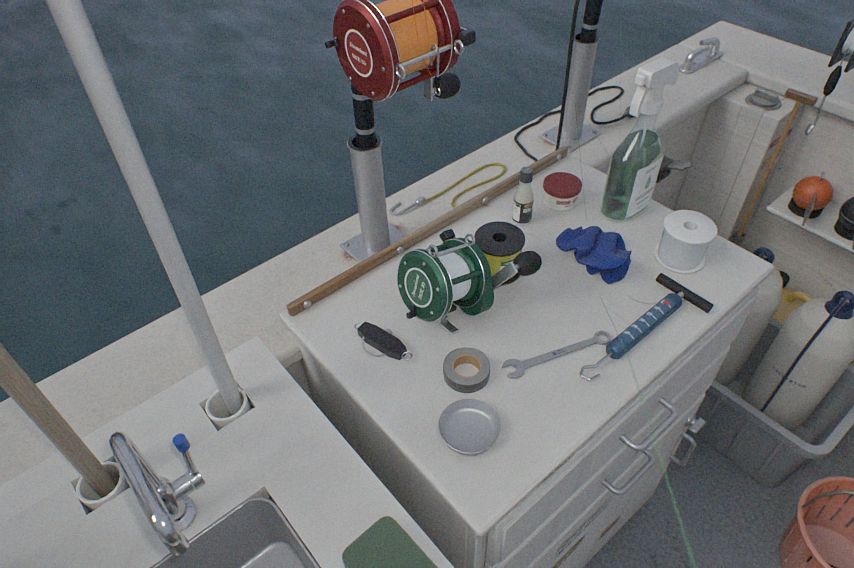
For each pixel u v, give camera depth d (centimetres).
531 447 77.0
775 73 155.4
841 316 133.8
